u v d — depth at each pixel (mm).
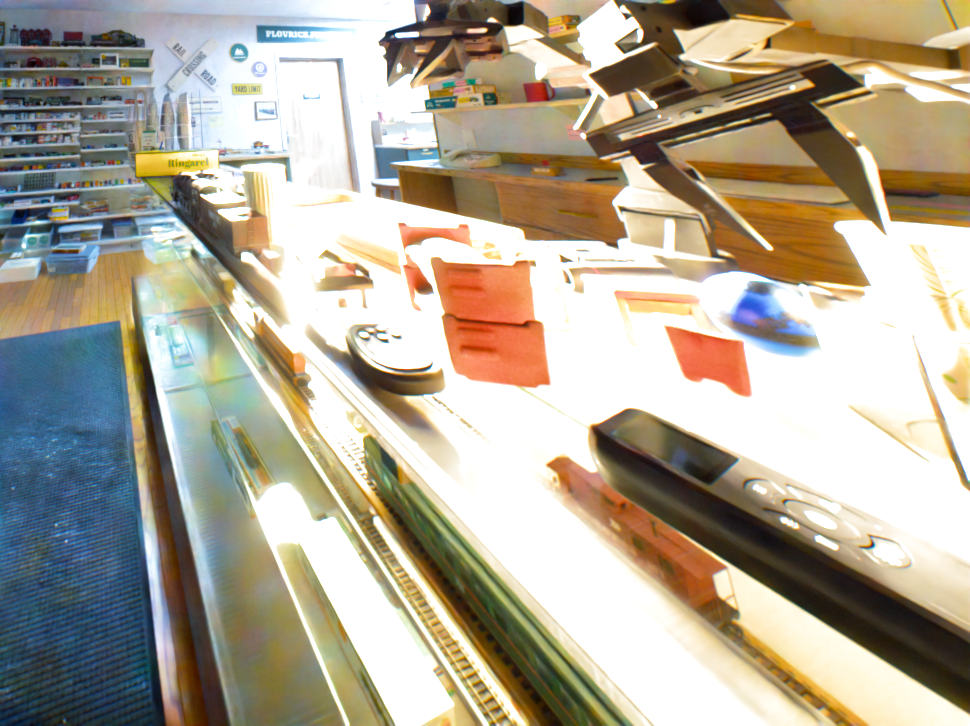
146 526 1070
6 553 1011
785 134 1208
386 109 4970
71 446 1349
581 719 237
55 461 1292
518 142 1978
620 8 375
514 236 553
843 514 161
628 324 328
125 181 4032
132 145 2190
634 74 297
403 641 434
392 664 415
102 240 3531
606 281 353
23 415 1511
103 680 769
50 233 3616
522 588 180
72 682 767
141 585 928
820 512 162
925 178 991
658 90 328
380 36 5182
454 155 1991
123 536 1041
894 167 1042
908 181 1012
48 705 738
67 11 4255
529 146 1927
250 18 4774
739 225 293
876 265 277
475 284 300
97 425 1441
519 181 1567
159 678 770
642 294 329
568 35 1580
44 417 1496
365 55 5056
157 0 4079
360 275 410
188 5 4287
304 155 4686
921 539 150
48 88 3789
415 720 376
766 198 1013
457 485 226
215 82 4481
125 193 4008
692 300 320
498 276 296
